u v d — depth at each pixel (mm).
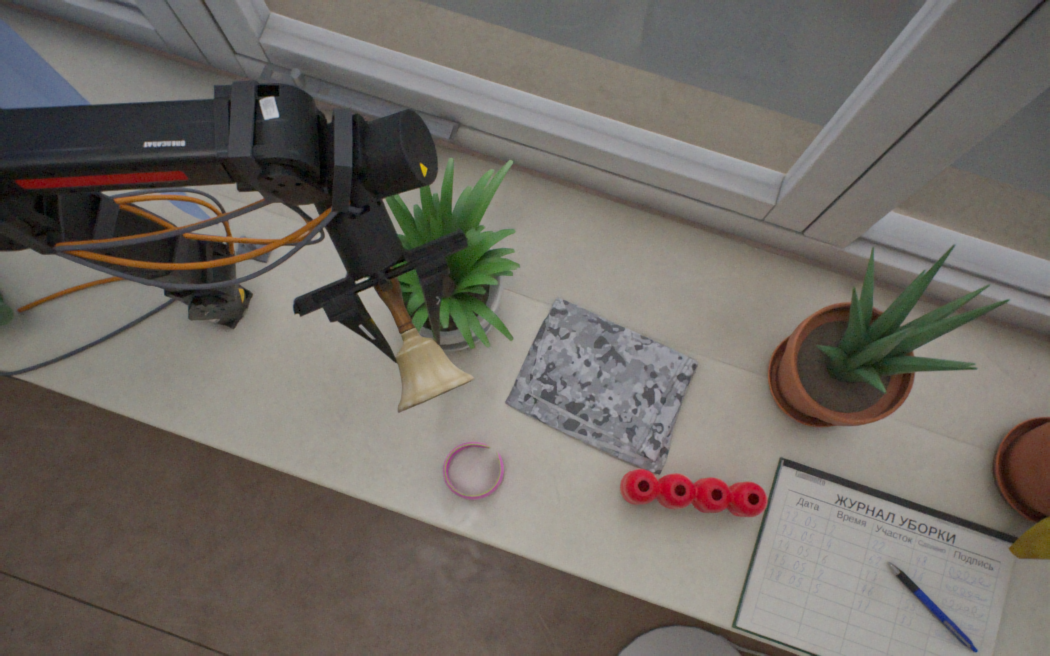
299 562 1675
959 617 887
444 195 802
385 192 617
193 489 1704
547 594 1659
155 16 936
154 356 958
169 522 1692
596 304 964
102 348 960
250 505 1697
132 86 1021
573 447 934
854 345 777
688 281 968
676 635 1627
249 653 1644
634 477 866
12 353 960
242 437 939
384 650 1642
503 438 936
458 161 999
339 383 950
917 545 901
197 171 563
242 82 549
